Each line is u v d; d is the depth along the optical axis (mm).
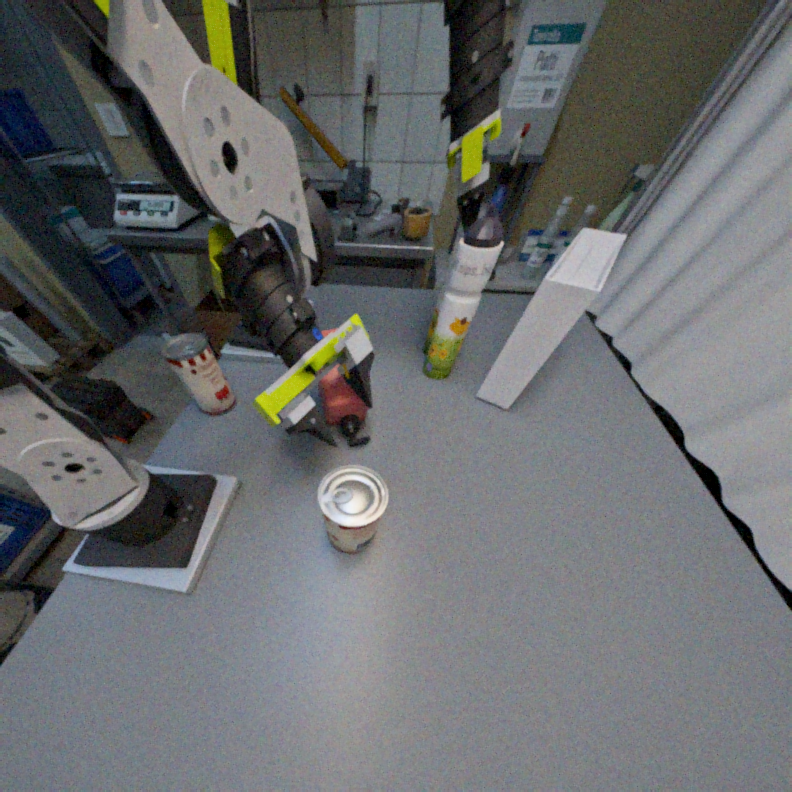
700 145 425
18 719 230
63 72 977
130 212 892
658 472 364
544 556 303
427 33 799
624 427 411
